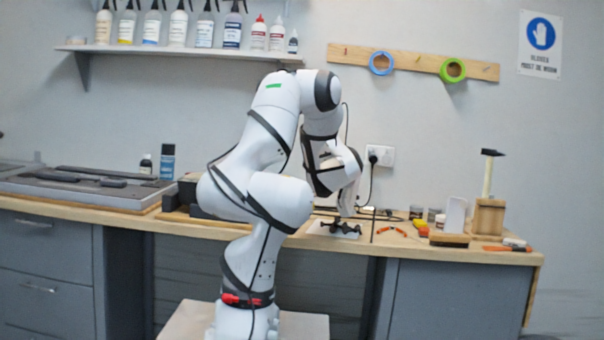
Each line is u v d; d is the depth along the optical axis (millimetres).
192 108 2199
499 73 2092
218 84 2181
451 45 2107
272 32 2020
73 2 2169
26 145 2263
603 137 2111
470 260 1565
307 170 1505
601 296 2201
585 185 2143
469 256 1564
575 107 2104
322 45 2138
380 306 1636
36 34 2196
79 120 2233
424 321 1634
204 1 2141
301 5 2122
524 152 2143
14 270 1708
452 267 1608
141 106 2210
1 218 1678
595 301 2205
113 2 2041
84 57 2132
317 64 2149
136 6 2157
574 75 2087
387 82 2142
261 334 1016
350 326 2279
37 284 1700
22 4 2181
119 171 2082
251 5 2133
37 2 2177
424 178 2182
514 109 2124
